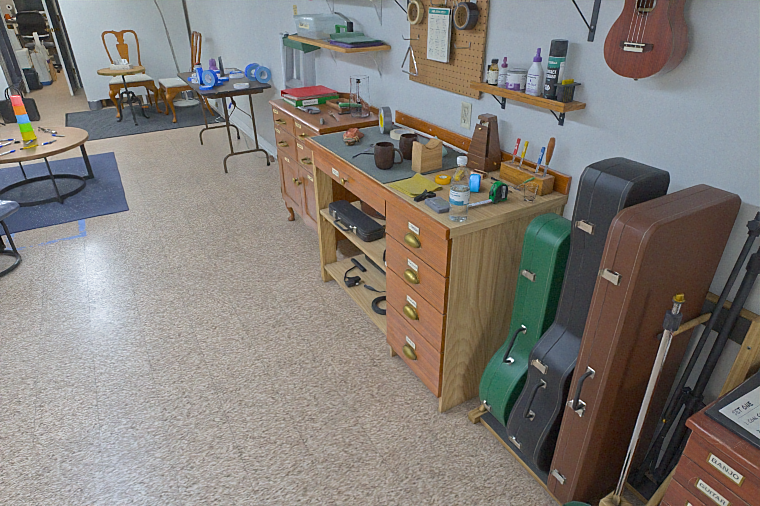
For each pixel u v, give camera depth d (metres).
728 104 1.268
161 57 6.941
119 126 5.976
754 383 1.223
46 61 8.469
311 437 1.905
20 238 3.414
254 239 3.356
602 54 1.541
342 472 1.768
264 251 3.207
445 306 1.737
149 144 5.326
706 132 1.331
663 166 1.460
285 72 3.648
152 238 3.389
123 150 5.151
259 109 4.998
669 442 1.549
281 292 2.786
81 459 1.831
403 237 1.861
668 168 1.448
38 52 8.443
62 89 8.099
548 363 1.514
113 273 2.990
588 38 1.565
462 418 1.977
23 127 3.927
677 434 1.517
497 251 1.745
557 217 1.562
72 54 7.969
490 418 1.927
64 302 2.727
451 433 1.913
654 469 1.598
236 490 1.712
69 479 1.758
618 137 1.564
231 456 1.834
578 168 1.730
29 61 7.999
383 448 1.856
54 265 3.084
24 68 7.900
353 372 2.215
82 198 4.012
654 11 1.261
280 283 2.868
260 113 5.003
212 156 4.938
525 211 1.713
